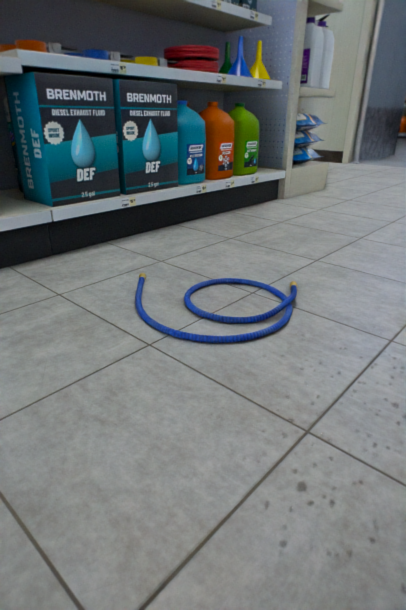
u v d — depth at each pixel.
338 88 3.377
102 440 0.506
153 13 1.565
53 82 1.016
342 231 1.435
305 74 1.890
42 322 0.792
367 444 0.503
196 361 0.671
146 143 1.283
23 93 1.035
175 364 0.663
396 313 0.839
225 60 1.770
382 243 1.304
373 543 0.386
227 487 0.443
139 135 1.255
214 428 0.527
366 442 0.506
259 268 1.080
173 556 0.373
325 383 0.618
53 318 0.808
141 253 1.190
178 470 0.464
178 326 0.782
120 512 0.414
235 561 0.369
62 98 1.044
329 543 0.385
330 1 1.790
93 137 1.142
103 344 0.718
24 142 1.109
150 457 0.482
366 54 3.194
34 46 1.025
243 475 0.458
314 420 0.542
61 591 0.345
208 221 1.552
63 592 0.345
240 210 1.737
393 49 3.415
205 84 1.596
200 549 0.379
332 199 1.988
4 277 1.009
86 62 1.102
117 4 1.444
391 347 0.715
